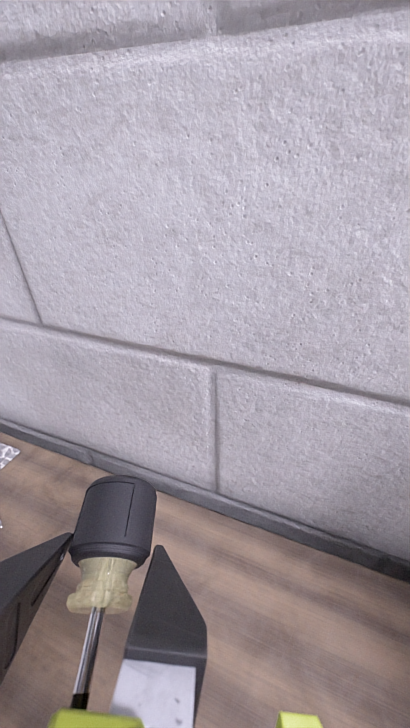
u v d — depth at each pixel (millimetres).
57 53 176
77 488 372
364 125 143
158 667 89
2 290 305
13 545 316
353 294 186
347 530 314
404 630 259
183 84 160
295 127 153
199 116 165
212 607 272
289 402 250
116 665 240
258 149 163
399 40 125
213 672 237
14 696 226
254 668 239
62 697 225
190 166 180
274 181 168
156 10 148
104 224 222
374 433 236
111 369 312
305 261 185
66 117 190
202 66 153
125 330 273
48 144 204
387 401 221
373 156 148
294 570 297
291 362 228
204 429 310
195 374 272
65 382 356
